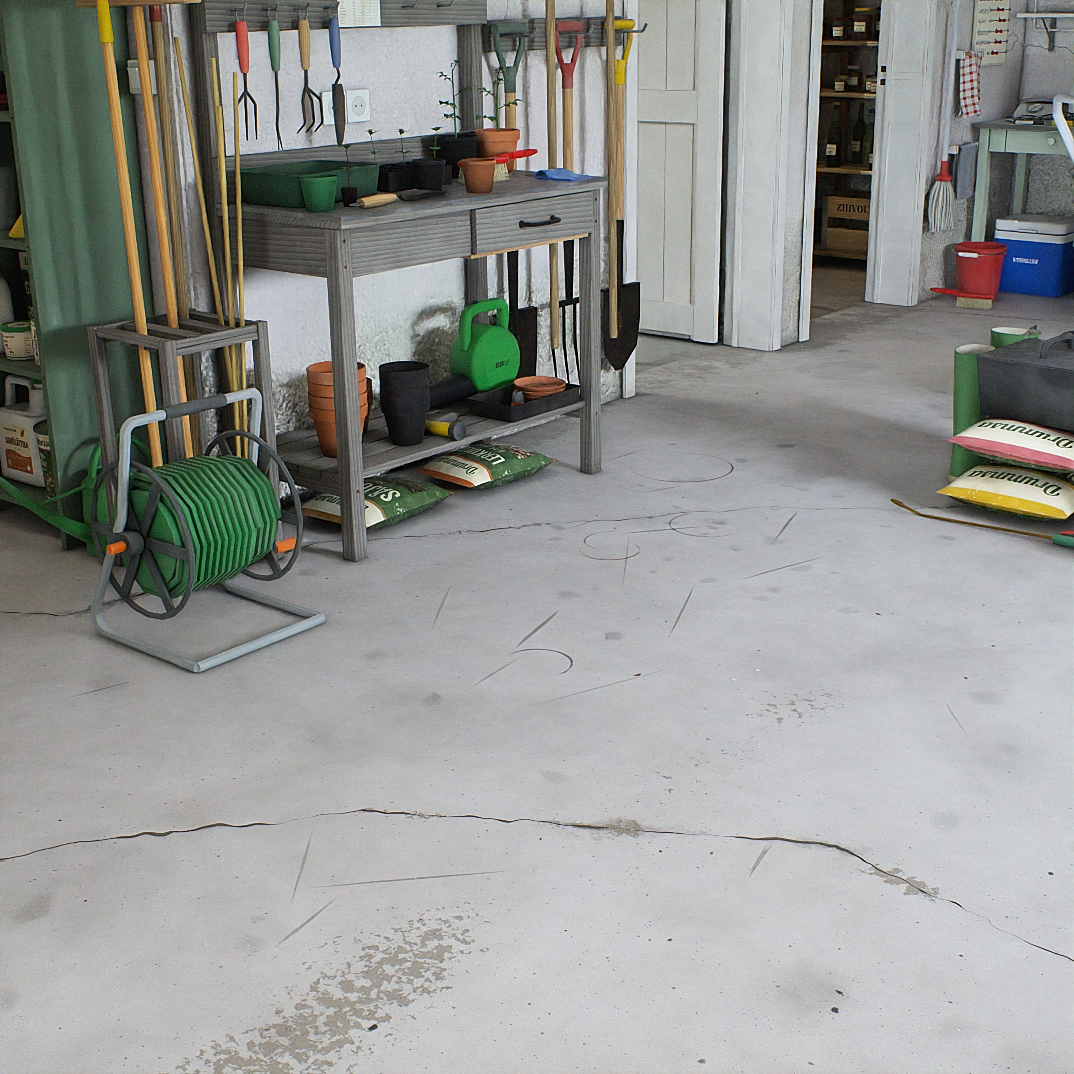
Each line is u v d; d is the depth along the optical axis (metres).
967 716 3.012
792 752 2.880
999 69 7.170
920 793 2.726
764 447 4.812
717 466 4.625
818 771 2.808
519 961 2.266
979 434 4.094
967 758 2.848
